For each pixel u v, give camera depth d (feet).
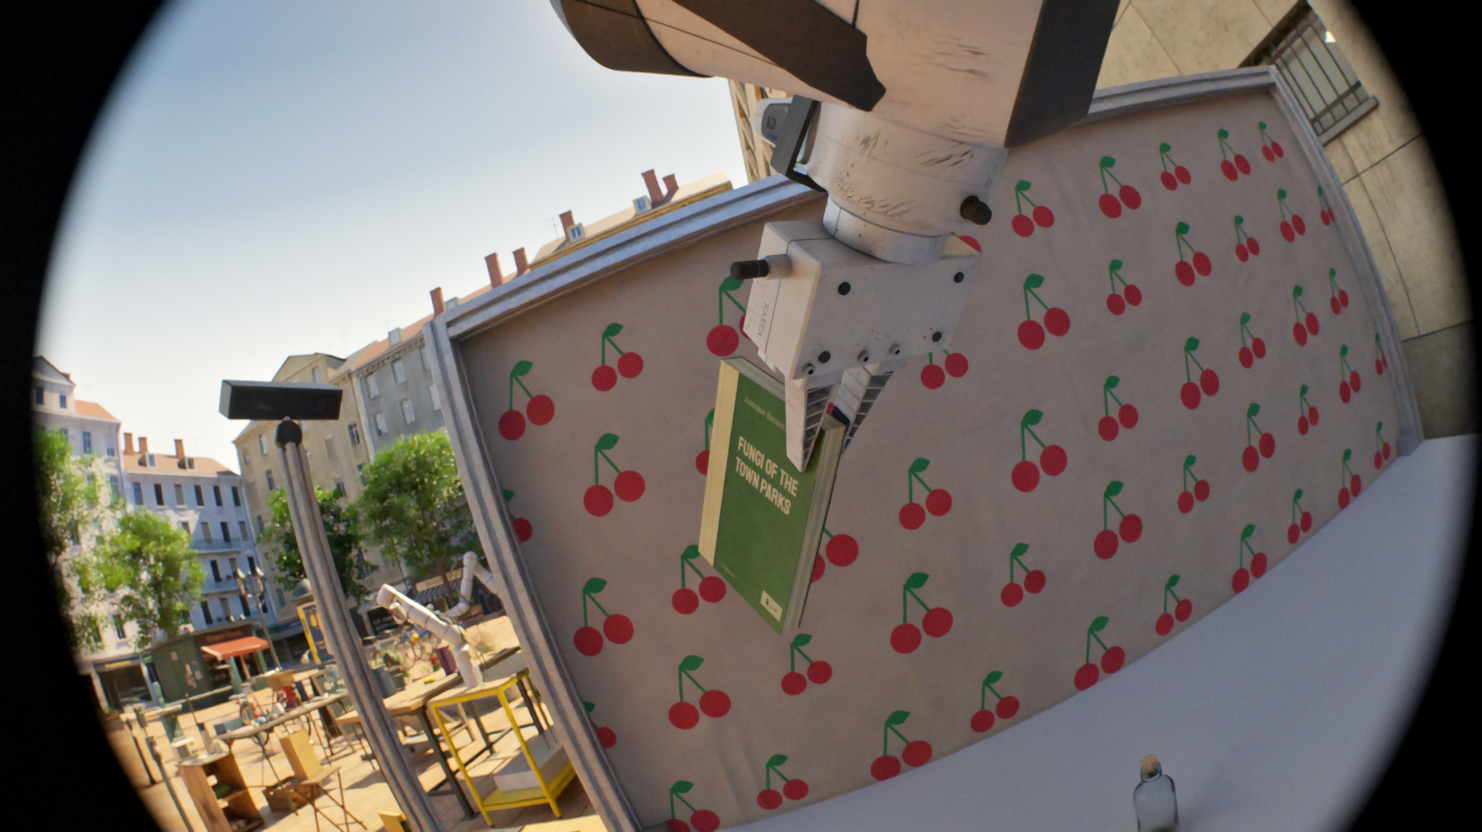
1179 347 2.729
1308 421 2.643
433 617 9.607
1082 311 2.772
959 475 2.726
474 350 2.889
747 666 2.685
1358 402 2.627
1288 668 1.707
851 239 0.939
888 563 2.703
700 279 2.868
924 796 2.302
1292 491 2.612
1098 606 2.628
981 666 2.632
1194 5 8.275
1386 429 2.592
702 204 2.770
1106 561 2.648
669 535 2.759
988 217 0.832
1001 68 0.454
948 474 2.729
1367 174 6.107
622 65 0.623
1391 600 1.526
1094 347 2.752
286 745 8.678
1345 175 6.658
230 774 9.909
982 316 2.792
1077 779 1.902
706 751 2.650
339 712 17.458
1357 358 2.653
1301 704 1.453
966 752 2.542
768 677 2.676
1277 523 2.601
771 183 2.765
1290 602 2.143
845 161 0.840
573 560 2.767
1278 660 1.806
